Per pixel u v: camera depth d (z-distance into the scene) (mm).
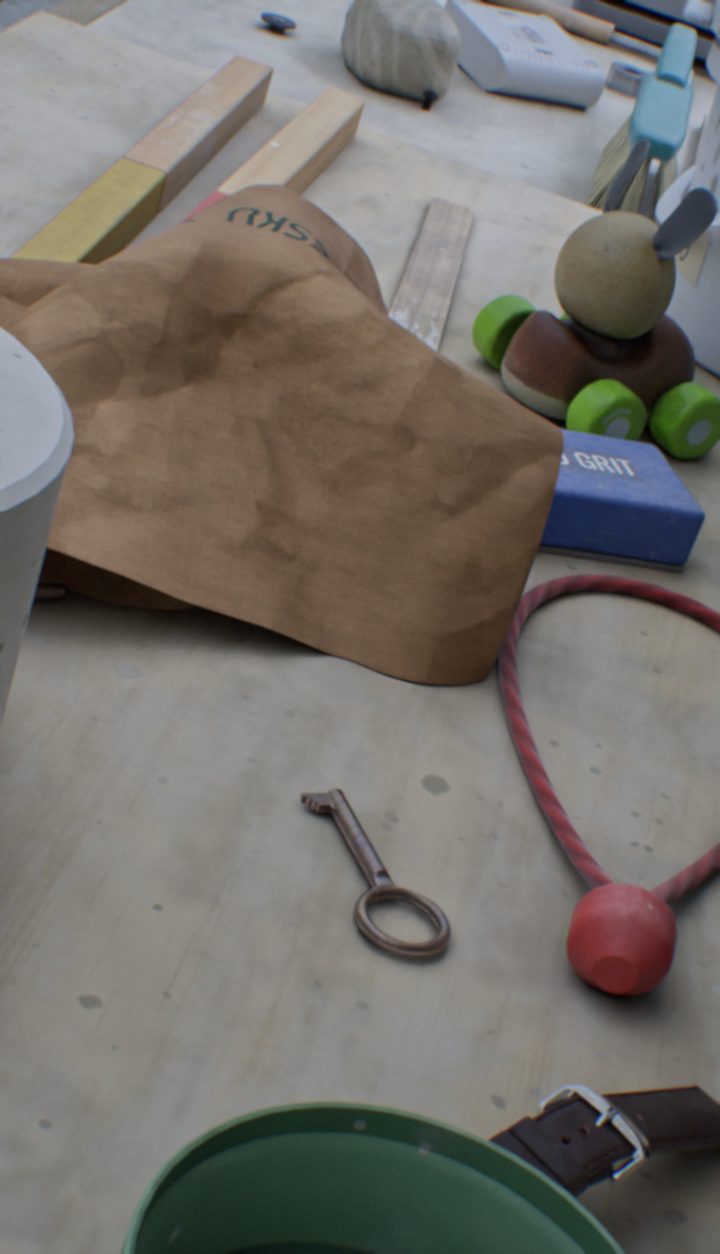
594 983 541
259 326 655
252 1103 475
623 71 1594
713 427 870
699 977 567
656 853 613
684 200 828
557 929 567
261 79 1093
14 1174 437
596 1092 476
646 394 866
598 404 834
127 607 644
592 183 1365
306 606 653
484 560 647
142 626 637
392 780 605
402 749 621
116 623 634
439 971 536
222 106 1031
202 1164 351
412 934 546
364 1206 373
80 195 870
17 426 465
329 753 608
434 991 529
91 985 493
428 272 969
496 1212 367
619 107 1563
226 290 654
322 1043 500
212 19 1440
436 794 606
